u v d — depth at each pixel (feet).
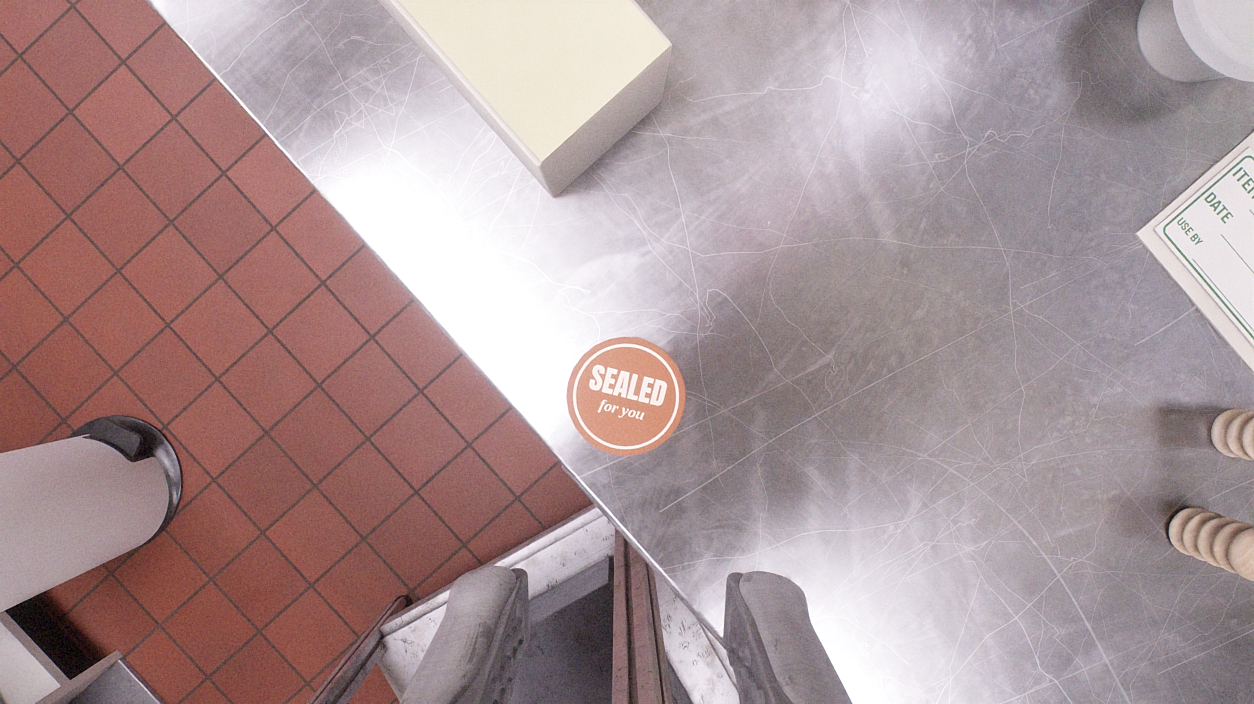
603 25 0.572
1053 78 0.721
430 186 0.730
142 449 3.688
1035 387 0.736
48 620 3.759
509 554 3.312
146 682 3.788
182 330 3.703
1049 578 0.746
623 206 0.730
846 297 0.733
